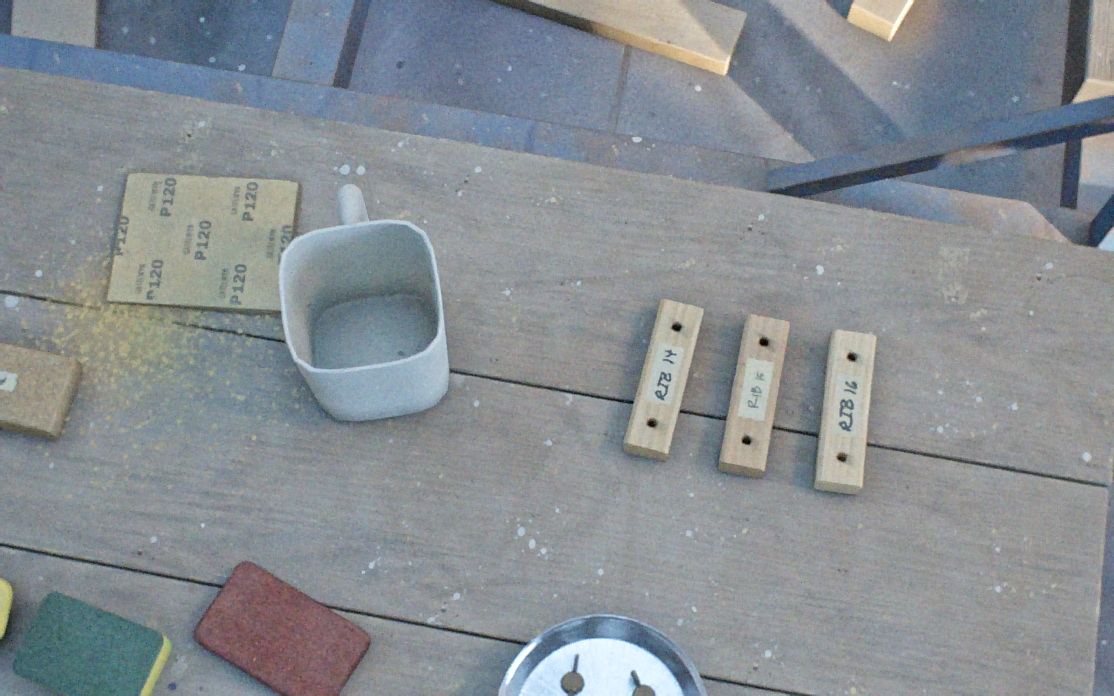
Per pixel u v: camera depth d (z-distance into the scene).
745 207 1.293
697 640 1.175
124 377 1.247
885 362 1.247
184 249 1.279
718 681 1.166
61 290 1.273
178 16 2.303
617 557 1.196
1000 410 1.233
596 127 2.237
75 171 1.309
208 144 1.316
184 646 1.175
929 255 1.278
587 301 1.267
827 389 1.220
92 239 1.288
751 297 1.267
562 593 1.187
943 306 1.263
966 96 2.249
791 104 2.247
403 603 1.186
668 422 1.209
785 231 1.286
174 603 1.186
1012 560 1.193
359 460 1.223
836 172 1.818
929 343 1.253
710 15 2.256
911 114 2.240
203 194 1.295
